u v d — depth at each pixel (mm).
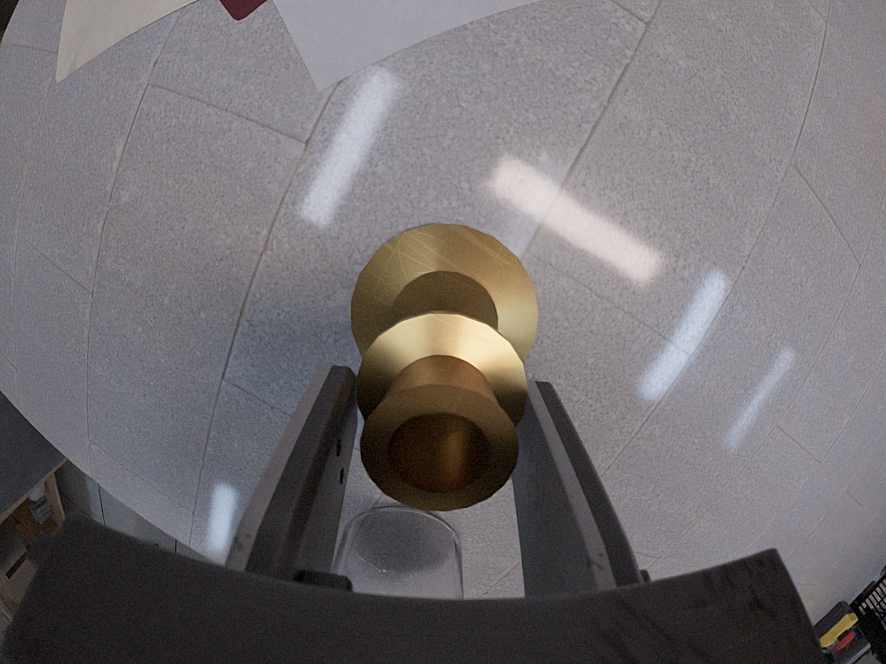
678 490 174
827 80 98
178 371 161
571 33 110
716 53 105
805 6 84
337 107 123
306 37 113
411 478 71
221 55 115
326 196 134
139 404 169
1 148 120
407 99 122
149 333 155
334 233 139
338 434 73
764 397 155
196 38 112
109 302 151
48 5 91
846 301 135
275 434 169
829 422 160
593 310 144
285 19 110
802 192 120
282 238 140
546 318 146
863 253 125
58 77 110
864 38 78
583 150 125
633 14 105
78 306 152
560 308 145
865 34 77
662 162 124
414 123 125
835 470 174
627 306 143
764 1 90
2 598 600
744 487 174
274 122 125
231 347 155
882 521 210
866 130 101
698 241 133
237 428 169
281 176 132
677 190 127
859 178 112
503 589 201
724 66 107
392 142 127
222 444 173
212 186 133
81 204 135
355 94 122
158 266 144
